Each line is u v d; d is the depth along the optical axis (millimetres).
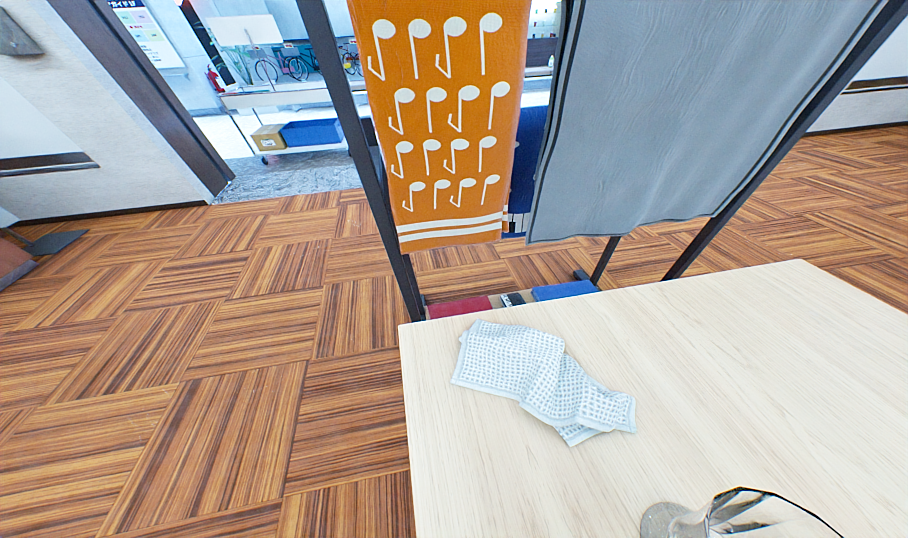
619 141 486
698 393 391
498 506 309
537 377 378
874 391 382
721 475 321
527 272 1493
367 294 1422
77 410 1032
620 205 584
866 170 2225
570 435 352
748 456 333
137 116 1824
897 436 342
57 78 1586
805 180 2143
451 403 396
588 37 357
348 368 1112
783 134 521
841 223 1700
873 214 1757
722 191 608
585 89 403
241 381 1090
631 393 395
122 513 798
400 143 410
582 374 386
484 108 383
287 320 1315
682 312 499
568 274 1467
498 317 509
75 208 2126
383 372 1092
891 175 2141
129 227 2065
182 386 1086
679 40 376
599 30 352
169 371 1138
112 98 1692
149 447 926
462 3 306
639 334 468
